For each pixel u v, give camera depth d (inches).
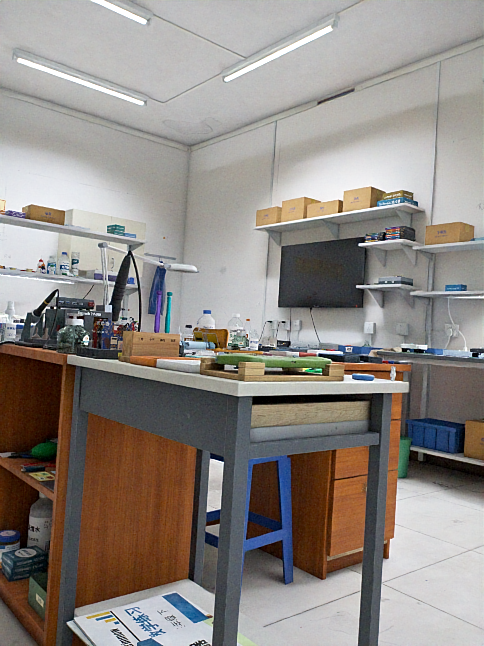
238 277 230.38
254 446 34.73
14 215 135.83
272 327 210.86
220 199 243.24
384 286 162.95
